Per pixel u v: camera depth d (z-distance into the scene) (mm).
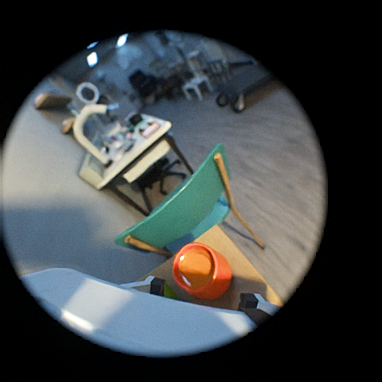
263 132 1362
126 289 78
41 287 60
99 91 5583
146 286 104
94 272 459
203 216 439
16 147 504
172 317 57
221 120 1947
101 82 5423
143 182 2134
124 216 955
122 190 1121
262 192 1029
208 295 156
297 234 742
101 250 563
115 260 589
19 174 448
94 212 705
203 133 2010
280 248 761
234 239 956
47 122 905
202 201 398
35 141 653
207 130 1997
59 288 65
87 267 450
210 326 52
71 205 595
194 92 3476
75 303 56
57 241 422
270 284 686
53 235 424
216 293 158
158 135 837
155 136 835
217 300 177
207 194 401
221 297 177
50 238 407
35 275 69
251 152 1310
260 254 809
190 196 356
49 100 945
